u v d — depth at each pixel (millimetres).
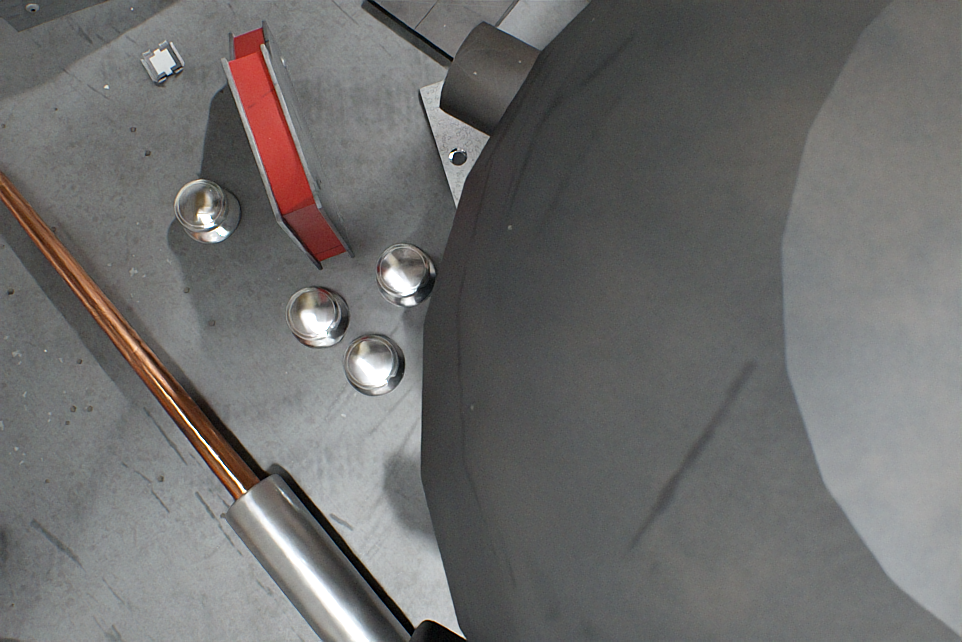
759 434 131
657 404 140
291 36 459
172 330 437
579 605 149
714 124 143
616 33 165
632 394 142
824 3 142
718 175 140
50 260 425
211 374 433
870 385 126
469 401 174
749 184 137
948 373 126
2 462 430
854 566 125
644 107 153
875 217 130
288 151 363
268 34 411
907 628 124
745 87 143
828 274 129
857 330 128
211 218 426
